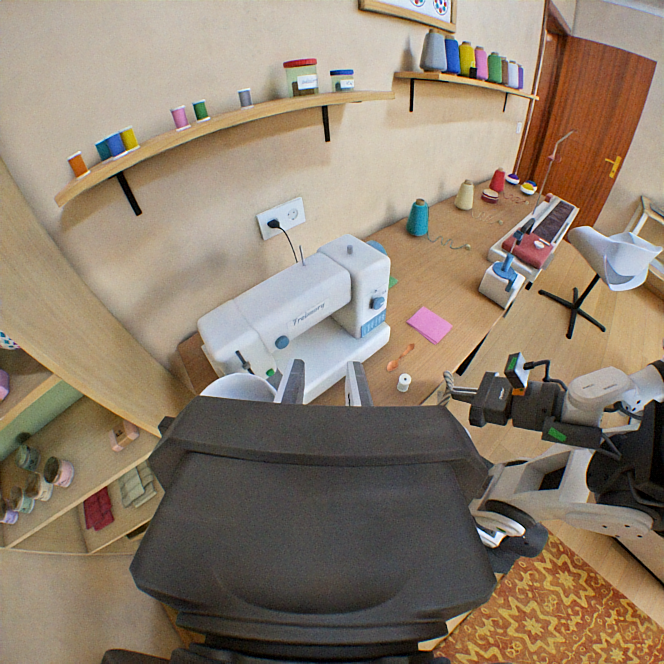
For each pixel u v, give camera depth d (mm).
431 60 554
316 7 382
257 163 602
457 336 701
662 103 770
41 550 331
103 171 274
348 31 468
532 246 804
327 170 753
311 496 56
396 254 953
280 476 60
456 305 774
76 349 314
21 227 244
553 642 409
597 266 1111
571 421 298
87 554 495
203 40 324
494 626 555
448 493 56
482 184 1408
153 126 388
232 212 646
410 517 50
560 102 1461
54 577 320
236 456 64
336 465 65
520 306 1692
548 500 307
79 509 603
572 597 530
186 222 576
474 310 756
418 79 662
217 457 63
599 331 1471
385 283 537
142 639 393
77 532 522
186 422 71
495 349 1486
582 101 1292
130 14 202
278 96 512
